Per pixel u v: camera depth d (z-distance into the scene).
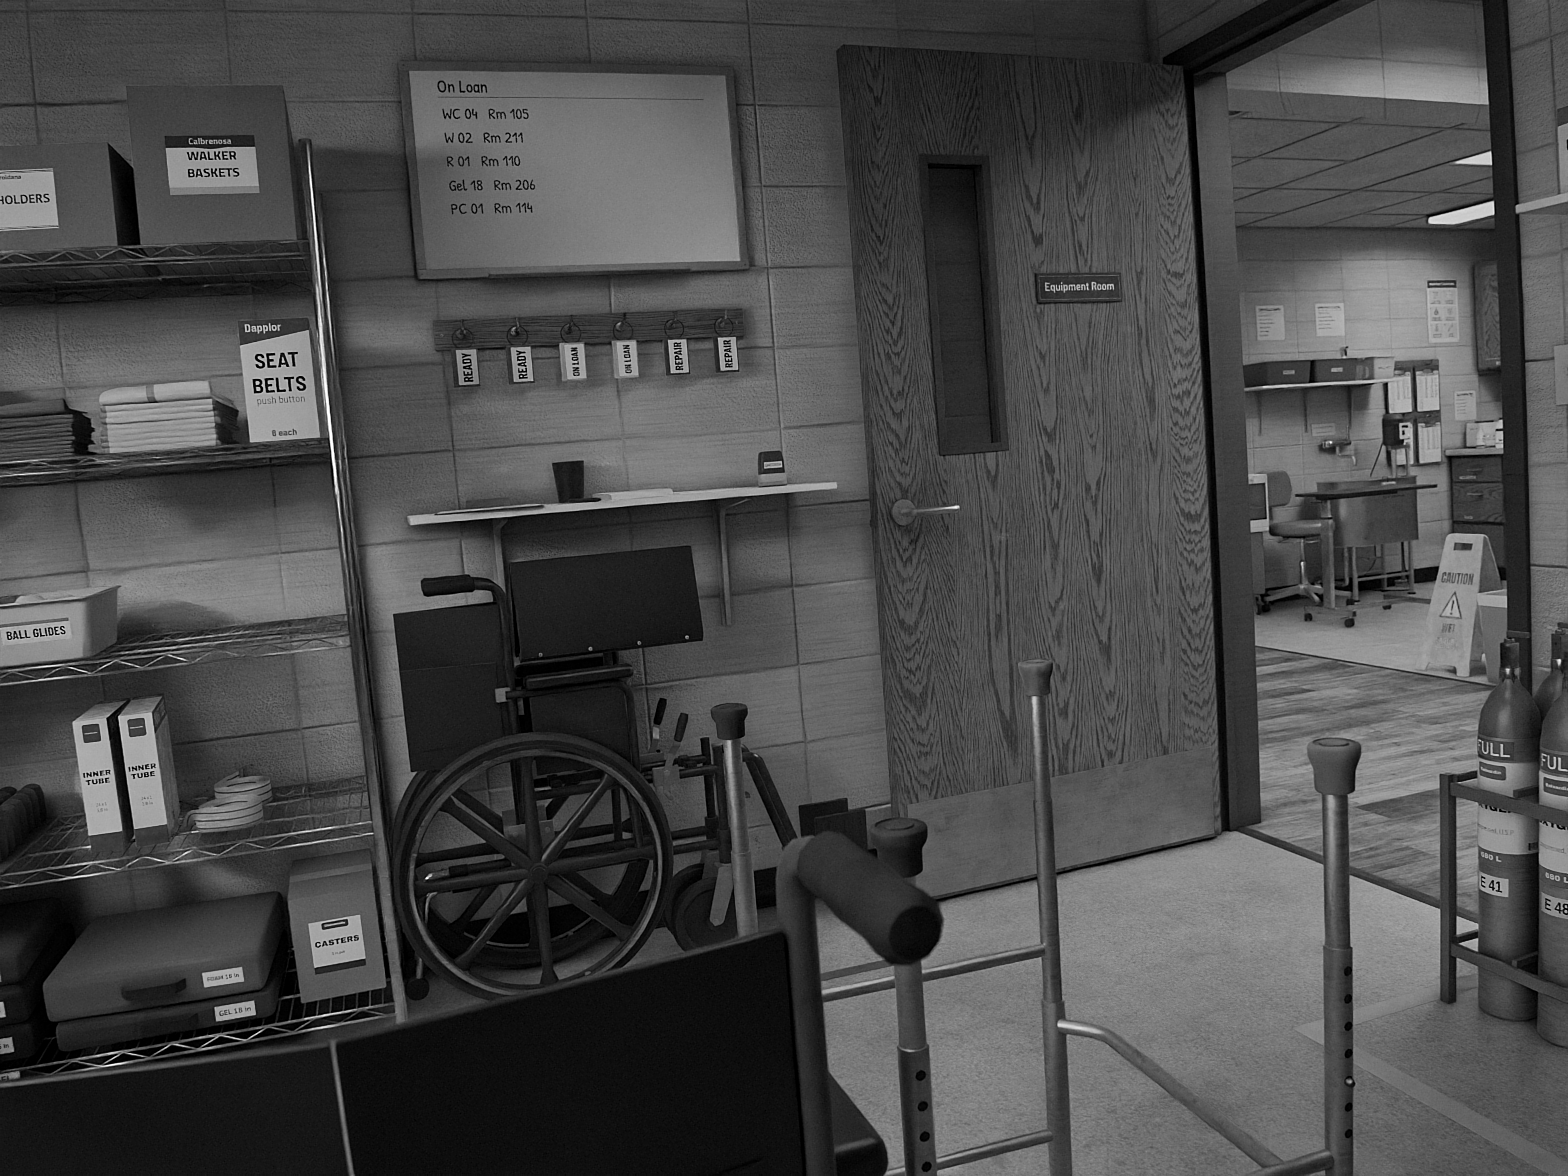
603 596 2.718
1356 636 6.473
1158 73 3.175
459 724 2.644
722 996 0.634
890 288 2.942
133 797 2.309
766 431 3.081
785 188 3.054
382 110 2.739
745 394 3.057
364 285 2.753
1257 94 3.529
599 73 2.876
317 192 2.707
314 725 2.783
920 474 3.002
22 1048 2.243
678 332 2.976
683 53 2.949
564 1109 0.599
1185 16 3.193
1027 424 3.099
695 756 2.905
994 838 3.141
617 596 2.727
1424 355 8.301
